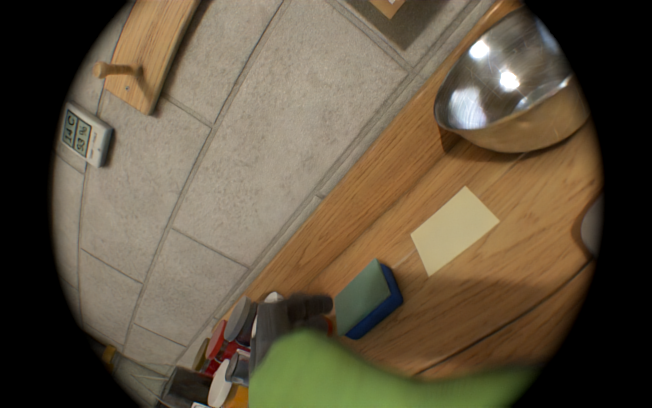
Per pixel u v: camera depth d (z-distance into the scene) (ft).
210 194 1.469
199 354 1.761
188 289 1.937
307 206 1.508
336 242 1.556
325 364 0.210
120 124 1.242
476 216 0.879
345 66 1.109
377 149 1.238
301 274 1.709
